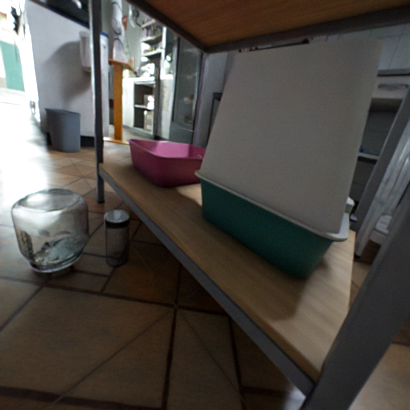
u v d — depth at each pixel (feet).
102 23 16.285
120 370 1.065
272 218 1.142
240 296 0.955
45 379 0.972
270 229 1.173
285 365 0.794
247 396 1.070
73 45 5.027
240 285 1.023
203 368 1.152
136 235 2.253
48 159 4.180
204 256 1.190
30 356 1.044
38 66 4.656
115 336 1.218
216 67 7.847
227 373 1.152
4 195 2.489
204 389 1.061
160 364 1.127
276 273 1.176
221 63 7.996
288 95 1.055
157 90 10.489
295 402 1.087
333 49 0.908
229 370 1.169
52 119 4.606
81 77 5.361
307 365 0.732
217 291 1.061
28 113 11.118
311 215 0.984
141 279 1.674
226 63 8.299
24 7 4.571
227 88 1.345
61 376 0.994
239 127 1.278
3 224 1.975
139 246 2.080
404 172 3.188
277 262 1.197
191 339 1.292
